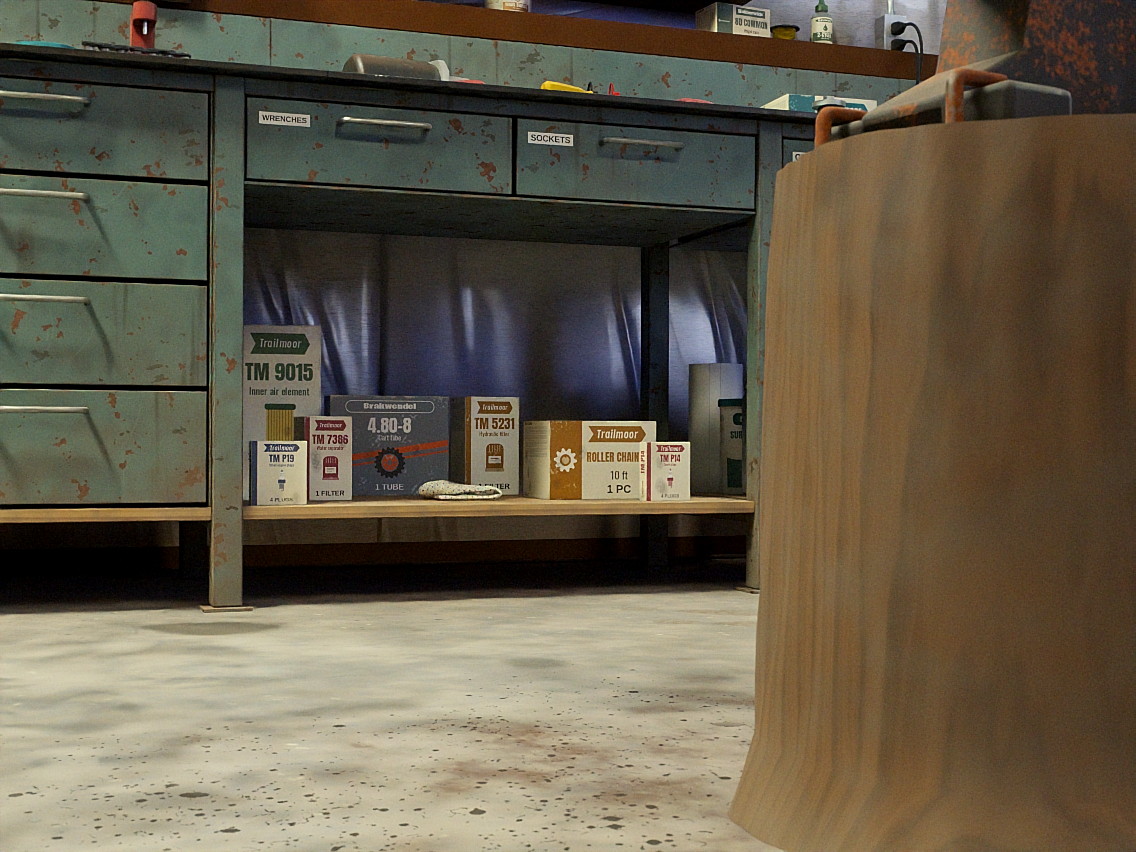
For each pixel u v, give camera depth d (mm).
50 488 2416
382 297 3413
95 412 2439
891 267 1016
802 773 1074
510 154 2674
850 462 1036
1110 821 958
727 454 3140
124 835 1097
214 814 1159
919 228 1004
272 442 2582
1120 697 962
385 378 3407
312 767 1325
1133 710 961
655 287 3334
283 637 2178
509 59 3285
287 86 2539
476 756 1373
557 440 2865
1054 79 1115
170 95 2478
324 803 1195
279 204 2740
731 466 3133
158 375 2472
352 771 1310
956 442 988
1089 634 966
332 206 2761
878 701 1012
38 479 2410
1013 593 974
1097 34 1137
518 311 3515
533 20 3312
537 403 3528
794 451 1105
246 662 1936
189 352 2489
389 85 2573
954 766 979
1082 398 968
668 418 3643
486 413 3079
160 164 2473
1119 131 971
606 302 3581
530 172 2687
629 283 3600
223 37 3080
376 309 3411
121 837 1091
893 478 1009
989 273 985
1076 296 970
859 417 1030
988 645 977
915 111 1091
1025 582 973
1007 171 986
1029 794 967
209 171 2511
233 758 1360
